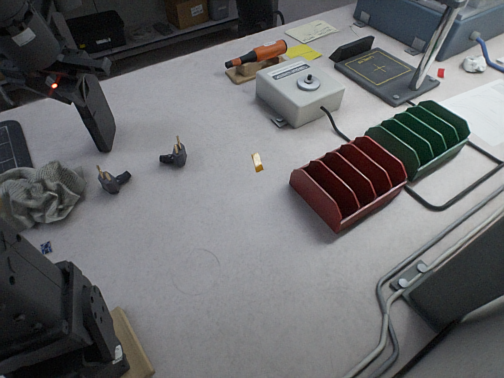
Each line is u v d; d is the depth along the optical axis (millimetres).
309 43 807
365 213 464
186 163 540
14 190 438
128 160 544
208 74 715
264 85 619
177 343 362
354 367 342
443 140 507
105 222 464
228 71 708
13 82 388
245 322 376
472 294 306
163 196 495
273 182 514
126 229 457
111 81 696
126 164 538
